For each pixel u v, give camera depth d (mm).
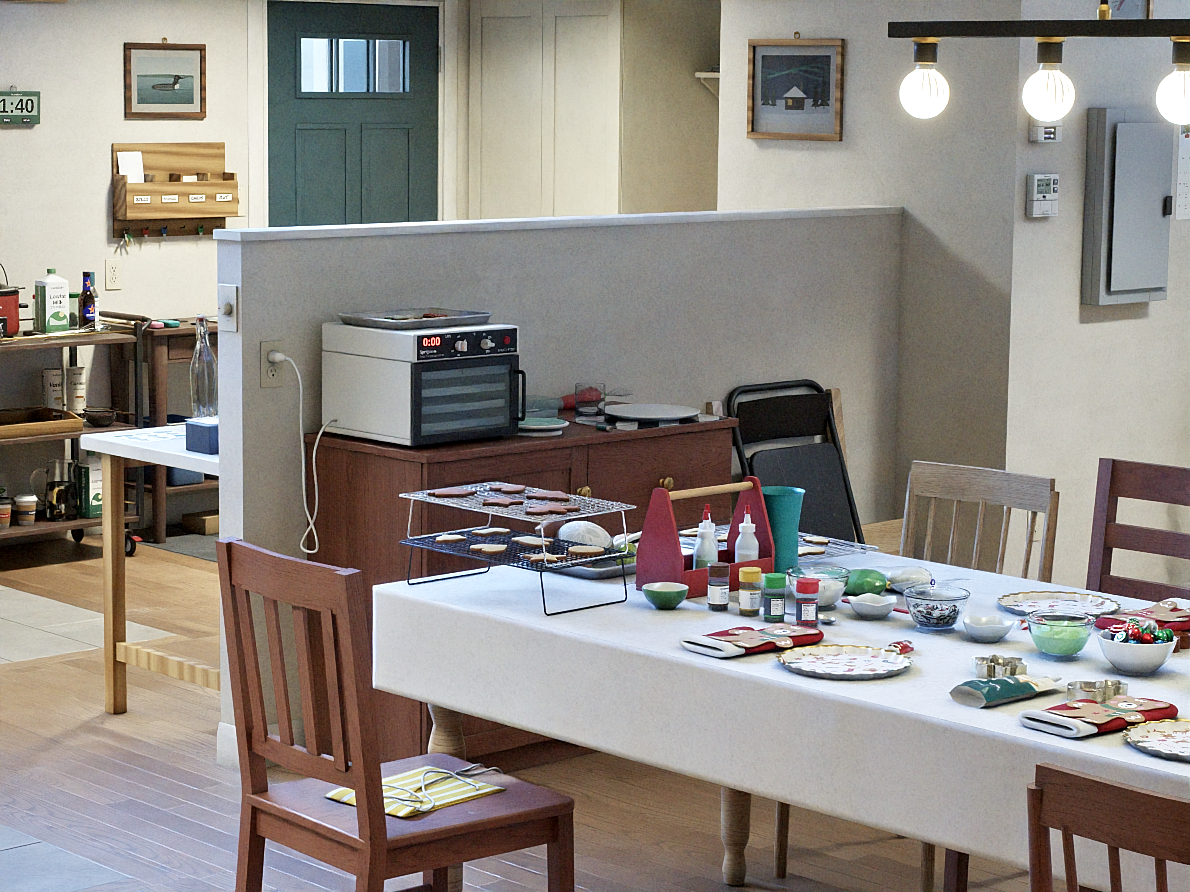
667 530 4922
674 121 10502
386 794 4654
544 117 10600
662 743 4471
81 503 9395
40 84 9526
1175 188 8332
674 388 7465
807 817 6196
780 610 4707
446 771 4786
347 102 10510
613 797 6348
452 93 10869
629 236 7277
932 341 8035
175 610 8499
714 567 4798
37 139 9541
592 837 6012
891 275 8075
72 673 7590
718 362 7580
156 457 6800
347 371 6422
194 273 10081
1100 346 8142
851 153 8207
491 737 6464
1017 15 7699
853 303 7965
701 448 6874
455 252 6844
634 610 4812
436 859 4490
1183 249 8399
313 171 10426
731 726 4348
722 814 5644
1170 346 8406
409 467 6271
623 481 6687
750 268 7632
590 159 10438
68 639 8046
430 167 10844
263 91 10215
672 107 10486
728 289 7577
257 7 10144
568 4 10443
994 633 4547
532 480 6478
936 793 4039
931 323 8032
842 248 7903
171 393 10066
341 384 6444
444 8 10800
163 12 9858
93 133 9702
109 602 7073
